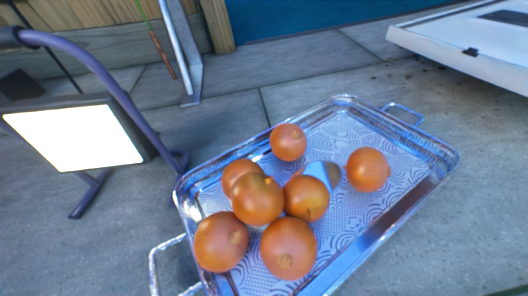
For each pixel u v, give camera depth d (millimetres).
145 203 379
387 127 444
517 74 310
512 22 413
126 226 351
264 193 246
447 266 267
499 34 396
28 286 303
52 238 351
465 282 255
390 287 257
